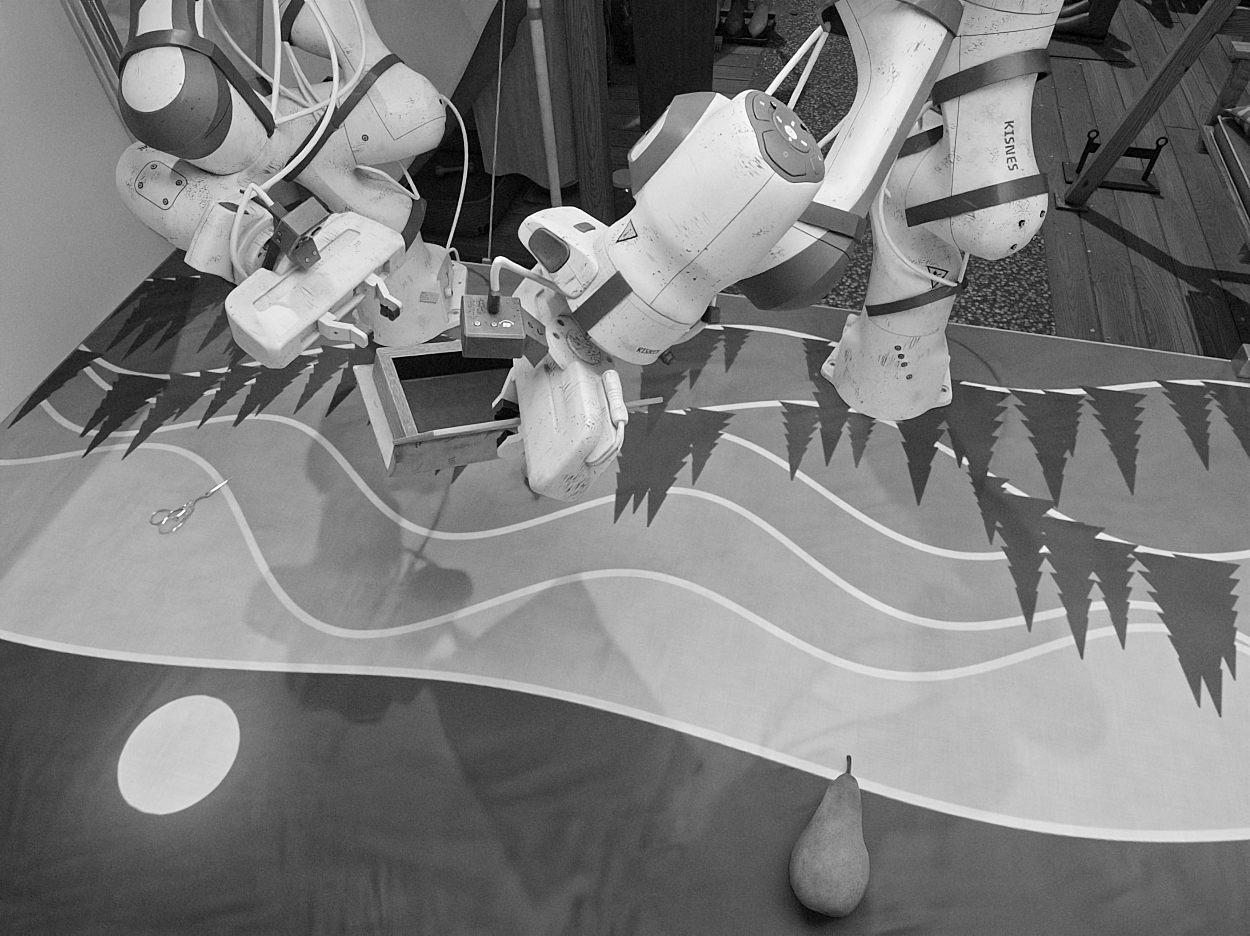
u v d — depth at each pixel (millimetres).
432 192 2987
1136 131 2647
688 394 1173
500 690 885
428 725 861
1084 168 2817
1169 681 856
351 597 970
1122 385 1150
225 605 970
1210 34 2380
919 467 1066
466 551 1008
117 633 949
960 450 1082
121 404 1210
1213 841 749
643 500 1049
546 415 578
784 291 593
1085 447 1077
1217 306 2512
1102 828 763
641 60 2369
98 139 1276
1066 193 2896
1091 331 2456
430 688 889
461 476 1088
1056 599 928
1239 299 2531
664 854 767
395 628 940
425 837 786
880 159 591
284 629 945
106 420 1189
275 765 838
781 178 466
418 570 992
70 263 1267
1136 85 3513
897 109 583
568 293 543
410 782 822
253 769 836
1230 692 845
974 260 2714
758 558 983
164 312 1355
